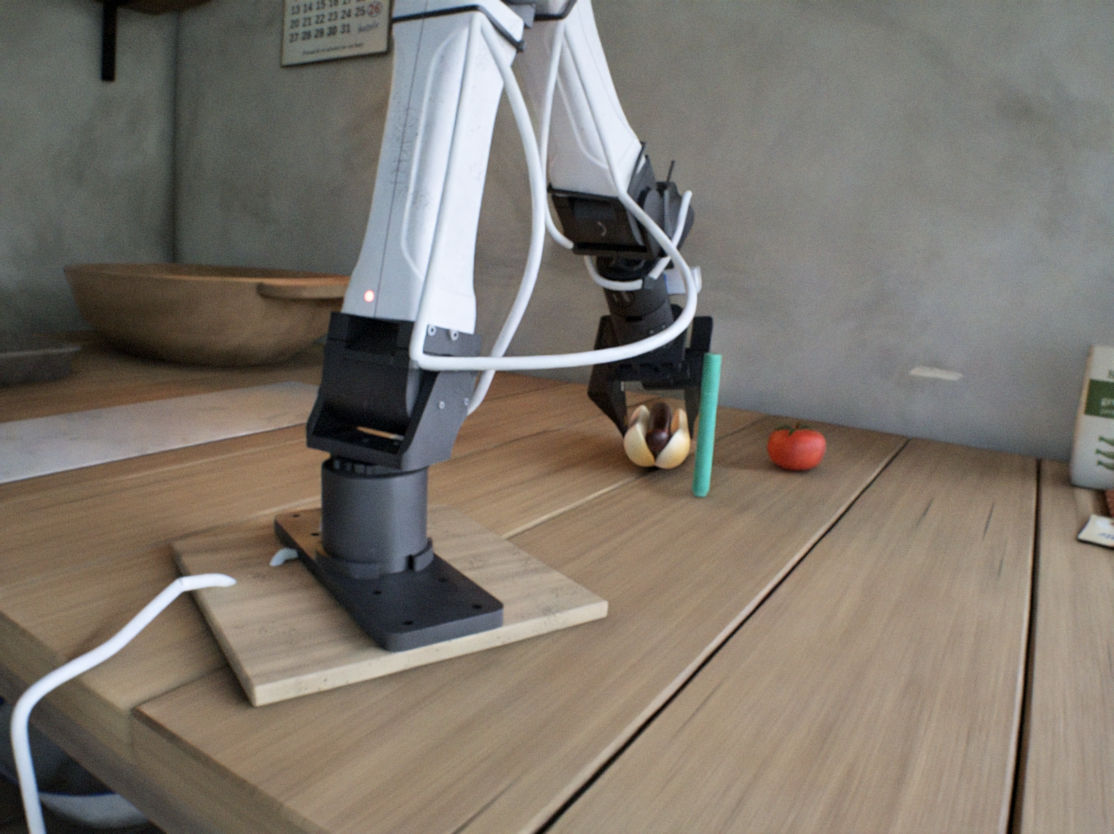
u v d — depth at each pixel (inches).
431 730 13.59
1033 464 35.75
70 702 14.68
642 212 23.33
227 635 15.45
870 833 11.43
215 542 20.11
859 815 11.84
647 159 25.62
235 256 67.60
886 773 12.92
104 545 20.31
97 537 20.80
